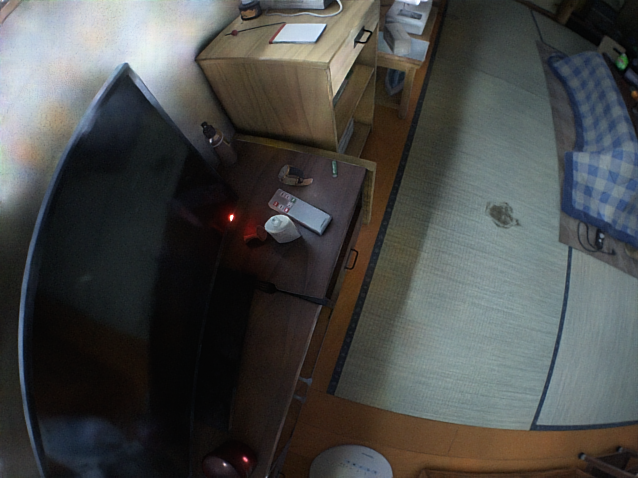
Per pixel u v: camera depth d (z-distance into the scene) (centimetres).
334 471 81.4
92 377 20.8
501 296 103.2
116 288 26.8
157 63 39.0
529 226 111.2
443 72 136.3
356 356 98.0
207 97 60.8
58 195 15.7
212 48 47.0
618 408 83.9
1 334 13.9
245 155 69.0
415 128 124.0
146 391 32.1
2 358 12.9
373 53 78.3
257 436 50.5
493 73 138.4
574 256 107.3
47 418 10.9
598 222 106.9
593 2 135.7
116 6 20.4
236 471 39.5
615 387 87.8
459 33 150.5
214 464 39.6
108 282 25.2
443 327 100.5
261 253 61.9
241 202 65.3
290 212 62.2
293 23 48.2
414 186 115.7
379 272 106.2
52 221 15.3
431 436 88.7
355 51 57.5
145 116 26.2
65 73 18.8
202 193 45.3
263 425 51.4
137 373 30.5
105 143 20.9
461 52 143.2
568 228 110.1
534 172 118.8
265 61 45.3
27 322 11.6
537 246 108.7
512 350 97.2
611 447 76.8
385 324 101.1
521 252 108.0
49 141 21.6
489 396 92.4
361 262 107.2
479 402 91.9
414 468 84.7
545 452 82.3
